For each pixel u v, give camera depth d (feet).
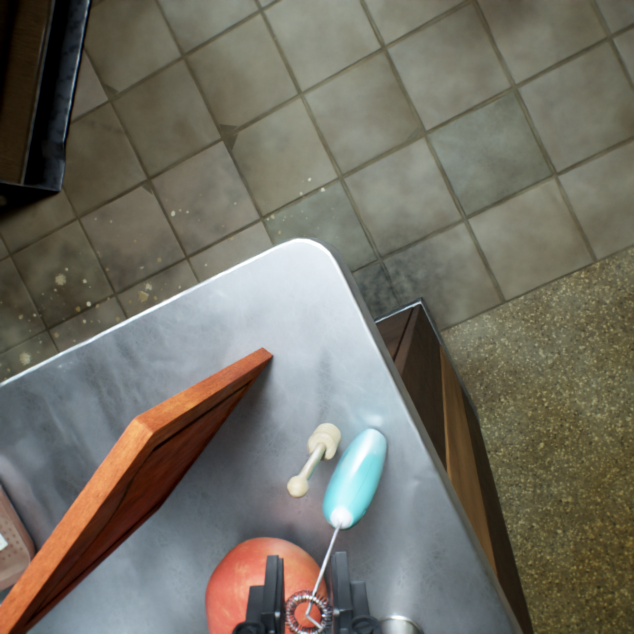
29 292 5.110
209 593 1.399
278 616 0.790
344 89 4.515
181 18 4.662
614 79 4.205
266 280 1.509
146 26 4.713
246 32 4.590
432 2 4.352
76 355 1.615
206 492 1.592
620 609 4.552
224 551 1.600
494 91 4.341
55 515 1.673
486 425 4.582
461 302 4.523
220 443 1.572
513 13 4.269
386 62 4.445
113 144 4.853
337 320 1.490
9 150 4.427
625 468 4.446
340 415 1.512
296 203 4.658
